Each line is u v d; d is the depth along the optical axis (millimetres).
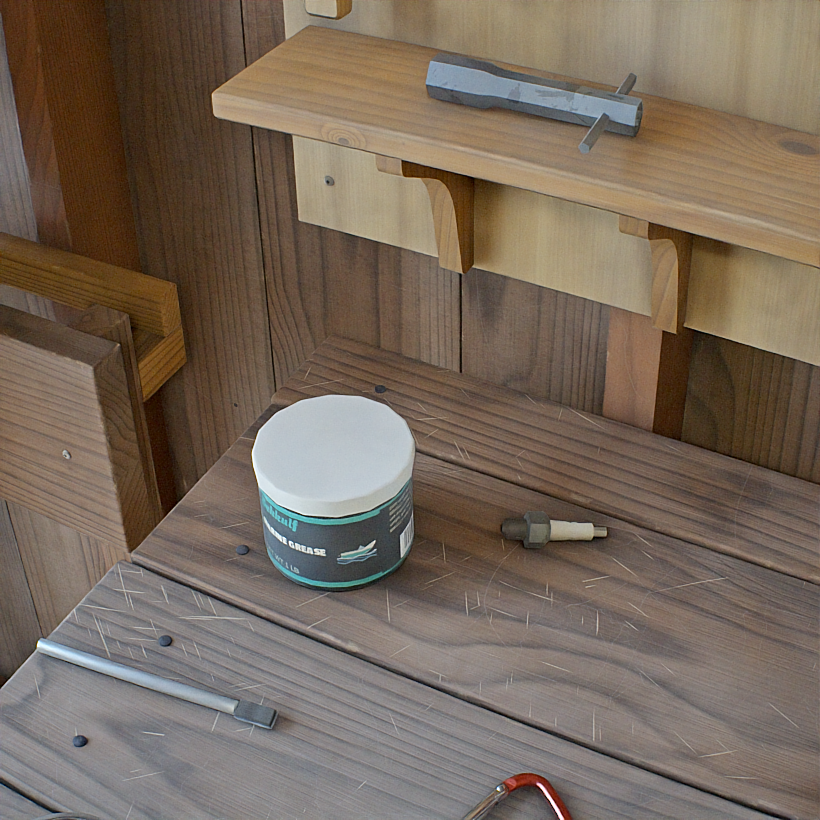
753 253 848
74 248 1202
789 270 841
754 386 1027
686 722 774
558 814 720
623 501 924
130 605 862
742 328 883
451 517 918
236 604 866
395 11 882
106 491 1108
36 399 1088
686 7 778
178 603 863
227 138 1158
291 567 867
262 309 1252
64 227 1188
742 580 861
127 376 1124
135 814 735
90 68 1150
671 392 1011
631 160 753
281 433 870
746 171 742
